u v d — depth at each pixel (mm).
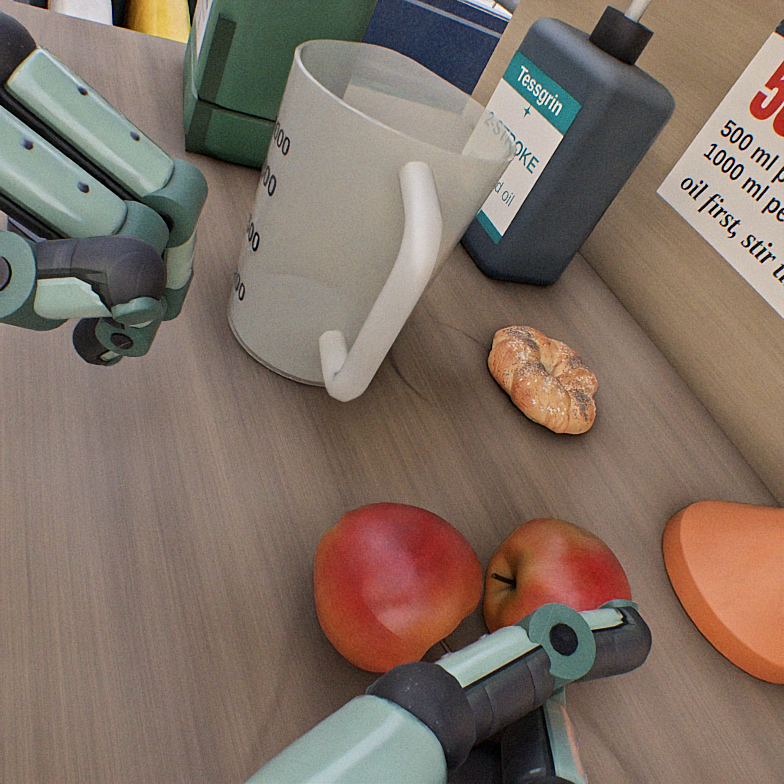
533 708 108
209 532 283
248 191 499
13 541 242
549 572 265
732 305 545
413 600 228
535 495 389
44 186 101
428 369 432
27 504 255
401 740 87
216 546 279
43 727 203
